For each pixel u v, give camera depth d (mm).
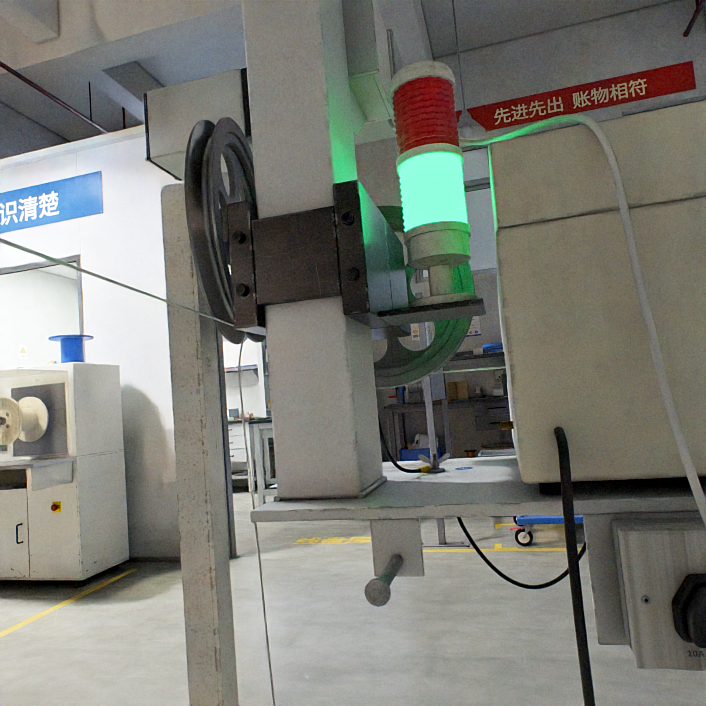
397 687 1740
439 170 517
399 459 6193
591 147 419
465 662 1864
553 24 5929
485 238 6241
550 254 423
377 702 1663
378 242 552
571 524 371
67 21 4867
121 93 5801
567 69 5953
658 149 407
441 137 523
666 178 404
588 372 411
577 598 368
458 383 5666
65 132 7287
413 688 1726
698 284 395
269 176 528
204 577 590
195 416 604
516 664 1821
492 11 5644
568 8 5695
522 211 430
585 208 418
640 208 408
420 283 6244
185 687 1853
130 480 3593
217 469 626
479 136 4770
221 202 592
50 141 7184
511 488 473
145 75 6113
